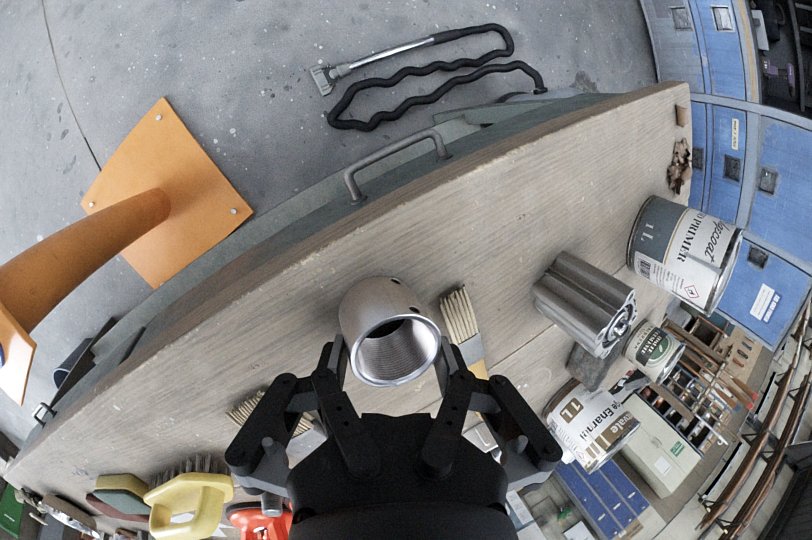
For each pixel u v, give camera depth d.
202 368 0.173
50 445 0.139
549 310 0.230
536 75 0.711
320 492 0.076
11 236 0.459
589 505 2.794
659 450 2.738
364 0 0.662
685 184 0.283
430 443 0.091
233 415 0.186
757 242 0.840
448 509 0.053
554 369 0.330
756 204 0.768
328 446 0.095
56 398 0.401
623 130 0.199
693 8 0.513
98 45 0.398
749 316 1.003
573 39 0.895
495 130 0.303
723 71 0.598
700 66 0.729
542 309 0.237
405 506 0.054
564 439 0.336
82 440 0.156
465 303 0.206
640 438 3.095
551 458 0.087
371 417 0.113
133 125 0.597
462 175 0.175
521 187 0.190
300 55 0.699
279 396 0.117
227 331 0.168
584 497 2.940
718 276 0.161
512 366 0.287
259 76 0.690
